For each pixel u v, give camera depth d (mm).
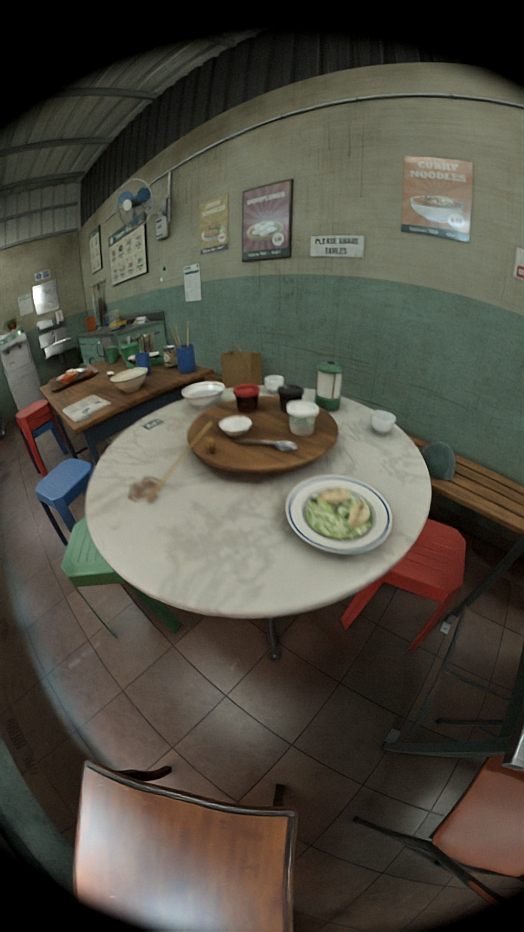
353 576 405
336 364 753
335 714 772
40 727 522
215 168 915
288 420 677
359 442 698
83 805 190
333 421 681
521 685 300
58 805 282
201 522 479
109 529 452
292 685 860
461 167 432
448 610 1076
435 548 809
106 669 812
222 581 392
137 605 1060
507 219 495
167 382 1053
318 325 1325
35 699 607
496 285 711
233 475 582
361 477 588
